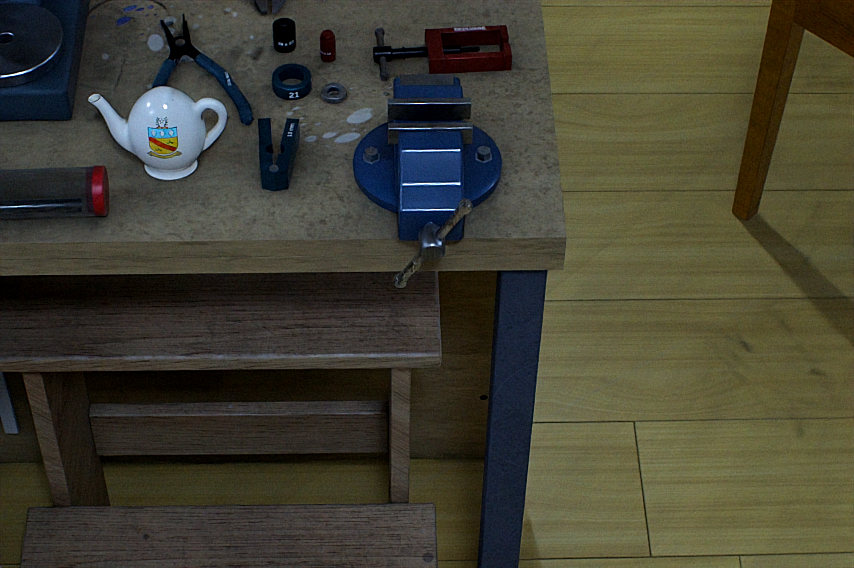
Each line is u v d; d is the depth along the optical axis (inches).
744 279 90.91
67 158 54.00
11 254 52.06
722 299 90.01
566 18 104.13
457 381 78.80
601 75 100.91
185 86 56.18
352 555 68.09
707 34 103.42
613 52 102.22
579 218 93.55
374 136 54.09
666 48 102.54
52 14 55.76
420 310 63.22
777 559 79.83
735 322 89.01
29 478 82.17
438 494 81.96
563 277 90.82
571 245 92.28
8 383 78.13
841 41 81.38
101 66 56.76
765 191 95.08
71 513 69.14
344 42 57.65
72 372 70.01
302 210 52.70
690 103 99.51
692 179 95.57
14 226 52.12
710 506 81.69
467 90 56.22
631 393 85.97
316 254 52.41
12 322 62.58
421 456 82.87
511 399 58.54
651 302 89.80
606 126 98.17
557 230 52.31
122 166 53.81
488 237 52.09
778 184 95.43
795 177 95.81
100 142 54.48
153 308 63.10
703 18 104.36
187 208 52.69
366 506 69.58
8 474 82.30
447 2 59.05
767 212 94.06
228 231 52.10
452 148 50.23
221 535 68.59
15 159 53.95
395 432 66.43
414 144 50.27
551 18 104.11
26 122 55.02
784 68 85.48
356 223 52.38
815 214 94.02
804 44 103.01
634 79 100.74
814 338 88.40
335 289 63.81
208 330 62.48
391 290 63.81
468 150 53.75
